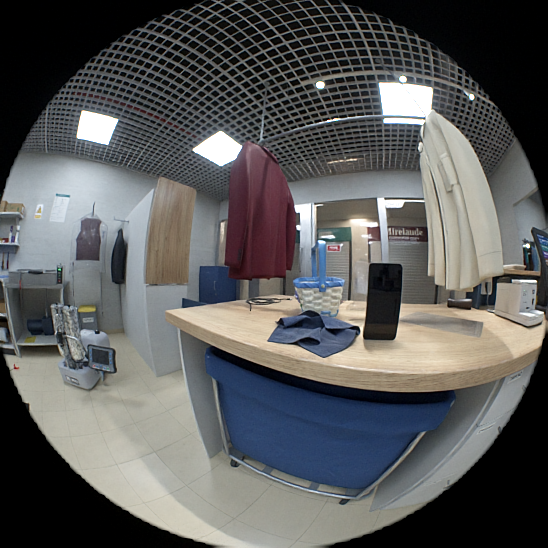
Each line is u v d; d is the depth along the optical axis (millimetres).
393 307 288
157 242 1286
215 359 482
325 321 364
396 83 527
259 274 798
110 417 503
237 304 699
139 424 592
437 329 289
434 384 134
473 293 401
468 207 251
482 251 213
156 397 943
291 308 656
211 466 460
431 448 140
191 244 3274
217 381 499
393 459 189
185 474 349
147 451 404
